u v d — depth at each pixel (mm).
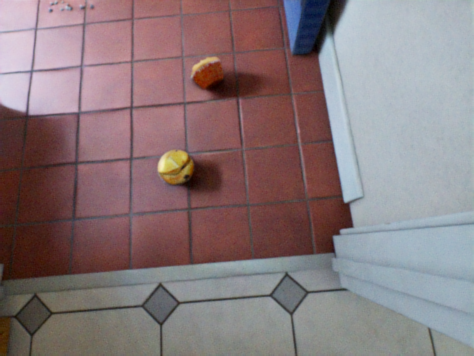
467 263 272
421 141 408
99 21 862
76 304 665
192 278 668
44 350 643
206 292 662
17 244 704
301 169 729
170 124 771
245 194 717
